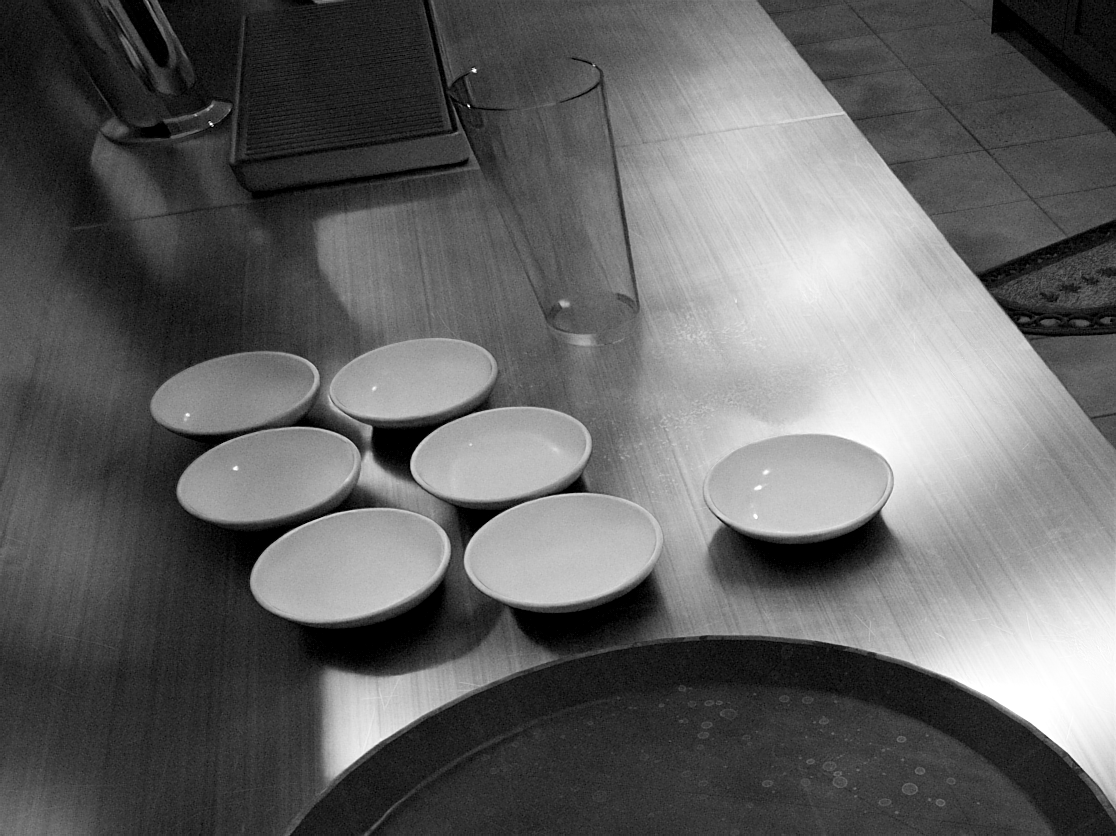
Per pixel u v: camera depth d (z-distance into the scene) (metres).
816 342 0.661
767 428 0.610
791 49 0.950
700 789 0.452
